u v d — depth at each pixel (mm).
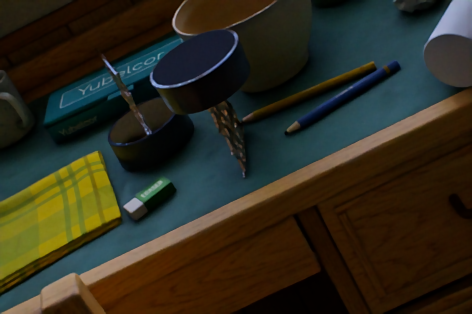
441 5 1048
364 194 917
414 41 1010
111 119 1196
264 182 919
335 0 1166
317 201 900
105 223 979
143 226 953
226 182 950
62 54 1388
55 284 778
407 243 957
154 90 1179
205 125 1069
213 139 1034
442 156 909
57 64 1394
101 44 1389
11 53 1393
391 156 888
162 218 949
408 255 964
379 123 912
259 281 953
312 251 954
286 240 933
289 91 1045
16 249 1021
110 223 979
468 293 1001
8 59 1401
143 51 1238
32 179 1158
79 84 1245
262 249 934
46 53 1385
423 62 967
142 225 956
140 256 912
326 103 969
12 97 1218
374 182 914
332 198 916
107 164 1100
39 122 1294
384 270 969
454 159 915
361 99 963
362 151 887
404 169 912
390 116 913
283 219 906
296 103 1015
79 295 757
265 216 900
